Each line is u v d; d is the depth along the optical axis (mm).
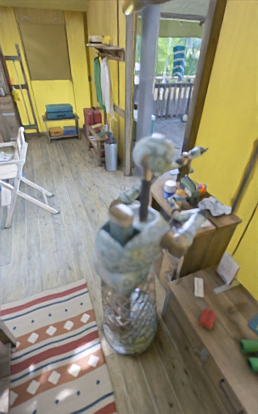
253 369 975
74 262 2028
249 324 1165
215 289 1336
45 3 3428
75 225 2437
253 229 1404
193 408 1235
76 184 3138
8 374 1247
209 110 1545
